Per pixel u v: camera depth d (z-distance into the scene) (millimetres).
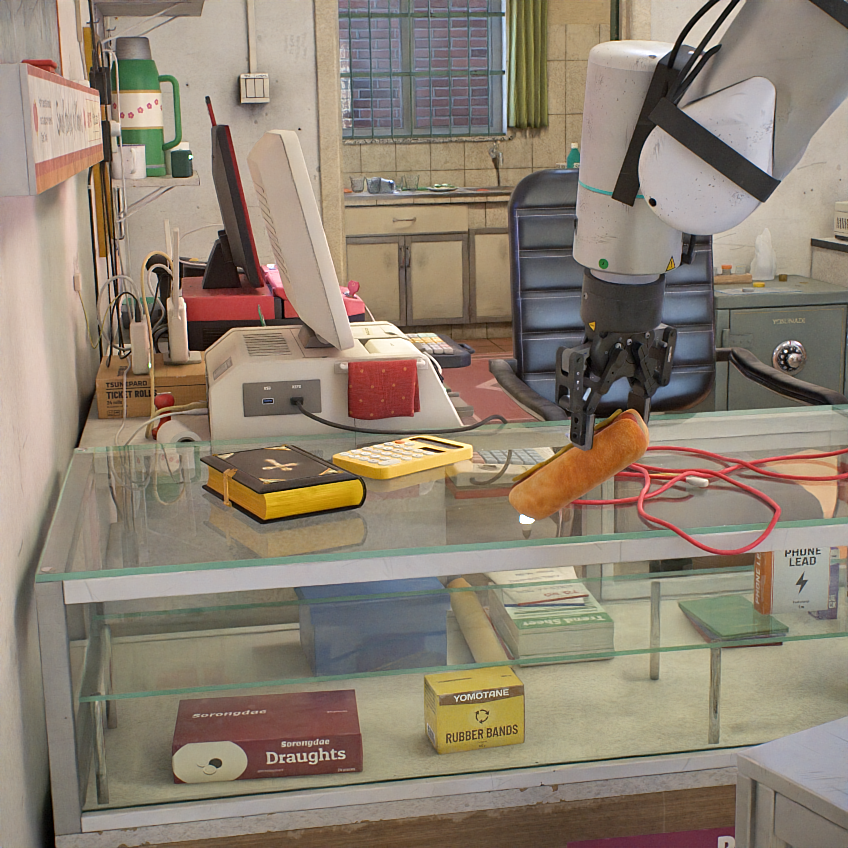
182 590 1366
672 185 1078
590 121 1221
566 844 1496
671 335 1350
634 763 1491
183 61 4287
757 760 1088
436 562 1406
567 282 3109
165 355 2380
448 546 1405
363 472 1675
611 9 4666
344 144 7983
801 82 1028
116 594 1356
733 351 3167
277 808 1431
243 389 1895
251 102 4310
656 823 1510
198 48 4287
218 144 2429
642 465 1685
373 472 1662
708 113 1050
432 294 7661
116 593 1356
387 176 8062
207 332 2491
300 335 2096
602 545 1433
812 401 2779
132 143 3533
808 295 4291
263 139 2074
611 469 1336
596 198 1234
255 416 1908
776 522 1463
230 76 4320
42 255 1801
